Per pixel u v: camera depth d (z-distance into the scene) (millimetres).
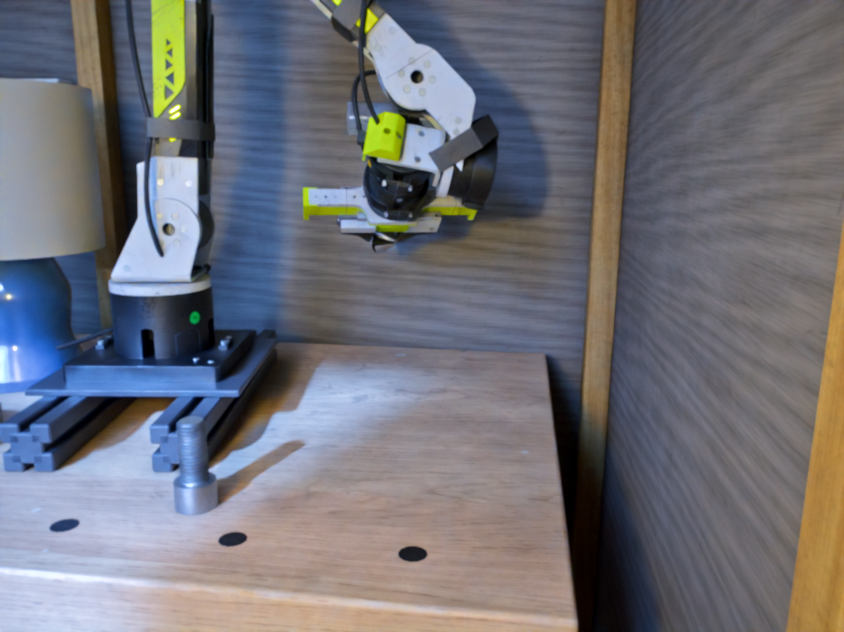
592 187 914
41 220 717
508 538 479
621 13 834
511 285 956
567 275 943
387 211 717
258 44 932
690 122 542
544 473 577
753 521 369
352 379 817
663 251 624
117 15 949
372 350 939
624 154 868
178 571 438
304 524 495
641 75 779
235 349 708
